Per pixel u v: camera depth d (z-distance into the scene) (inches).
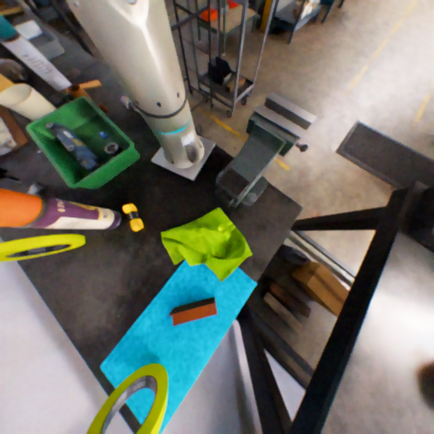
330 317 40.17
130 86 6.83
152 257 12.03
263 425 13.16
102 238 12.45
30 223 6.96
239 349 26.74
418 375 9.89
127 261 11.88
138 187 14.11
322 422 9.15
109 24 4.72
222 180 10.17
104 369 9.53
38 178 14.20
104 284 11.30
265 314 40.08
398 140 61.91
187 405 13.28
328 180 54.65
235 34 86.59
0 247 7.64
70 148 12.54
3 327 9.42
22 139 15.57
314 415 9.90
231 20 74.31
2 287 10.93
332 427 8.99
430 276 12.00
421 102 70.18
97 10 4.42
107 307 10.81
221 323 10.48
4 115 16.63
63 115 14.90
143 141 15.97
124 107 17.60
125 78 6.47
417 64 80.45
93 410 9.27
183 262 11.80
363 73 76.68
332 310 33.48
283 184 53.68
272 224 13.17
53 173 14.42
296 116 8.73
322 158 57.95
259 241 12.65
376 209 19.00
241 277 11.53
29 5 23.43
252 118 8.75
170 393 9.19
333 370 10.66
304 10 75.12
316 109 67.06
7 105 13.25
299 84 72.67
